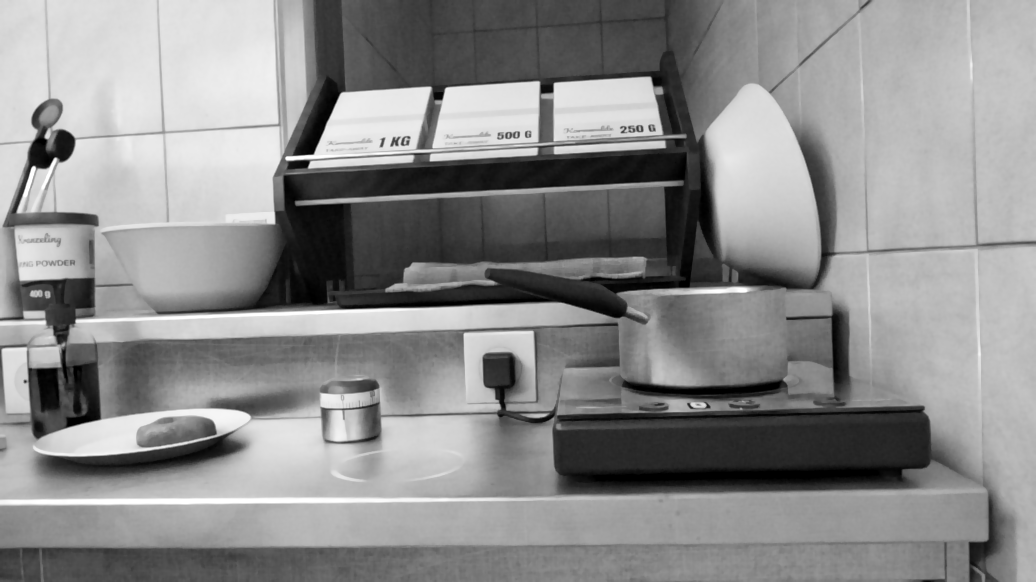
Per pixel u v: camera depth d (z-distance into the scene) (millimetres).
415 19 1962
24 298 892
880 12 670
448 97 1050
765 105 841
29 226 880
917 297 621
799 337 784
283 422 815
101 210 1171
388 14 1667
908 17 615
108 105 1165
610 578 529
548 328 809
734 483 521
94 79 1166
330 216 1079
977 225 526
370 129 1003
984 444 524
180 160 1156
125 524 542
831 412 511
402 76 1784
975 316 530
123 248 886
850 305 777
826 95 823
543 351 810
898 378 665
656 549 526
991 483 517
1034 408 464
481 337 806
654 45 2139
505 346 804
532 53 2173
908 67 619
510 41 2178
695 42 1658
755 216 841
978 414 531
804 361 749
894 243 662
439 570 541
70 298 901
